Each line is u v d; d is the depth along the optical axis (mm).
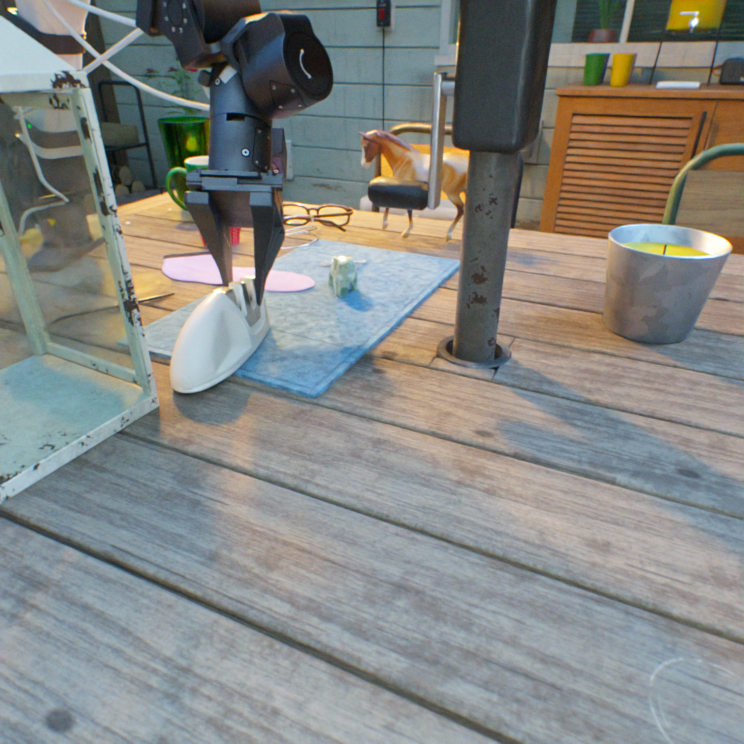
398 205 529
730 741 256
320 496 394
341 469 415
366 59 2724
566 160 2142
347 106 2863
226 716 264
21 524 379
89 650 293
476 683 277
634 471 413
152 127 3427
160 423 465
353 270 673
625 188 2101
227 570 336
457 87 442
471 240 505
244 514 375
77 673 282
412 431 456
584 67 2140
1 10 2791
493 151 455
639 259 547
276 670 283
